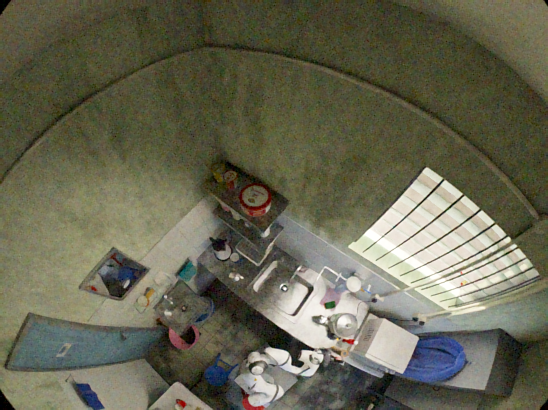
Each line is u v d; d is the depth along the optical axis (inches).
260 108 29.51
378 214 29.40
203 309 58.38
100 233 26.34
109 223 27.64
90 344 27.94
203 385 59.99
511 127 8.20
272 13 15.98
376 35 12.45
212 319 80.98
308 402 58.07
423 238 113.16
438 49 9.56
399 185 23.22
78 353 23.35
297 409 55.68
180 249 53.47
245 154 41.87
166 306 55.90
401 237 113.19
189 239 55.22
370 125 20.46
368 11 10.89
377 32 12.14
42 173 12.65
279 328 81.15
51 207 15.48
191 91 29.42
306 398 59.46
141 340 53.42
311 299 59.66
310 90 22.04
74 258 21.80
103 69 14.21
